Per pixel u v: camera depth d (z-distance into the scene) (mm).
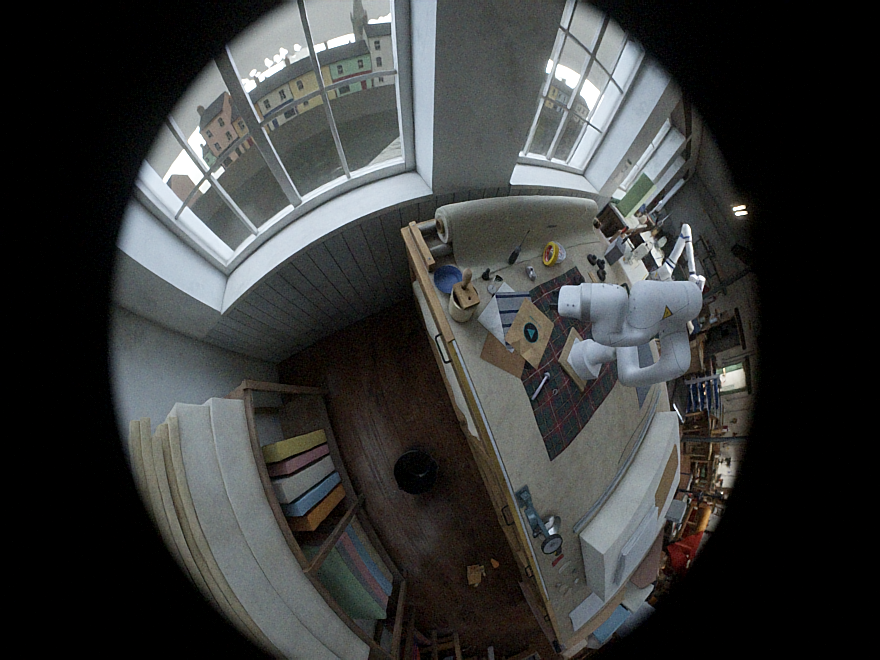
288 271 696
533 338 606
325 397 1328
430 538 1006
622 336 214
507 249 722
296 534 639
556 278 698
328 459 1031
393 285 1324
